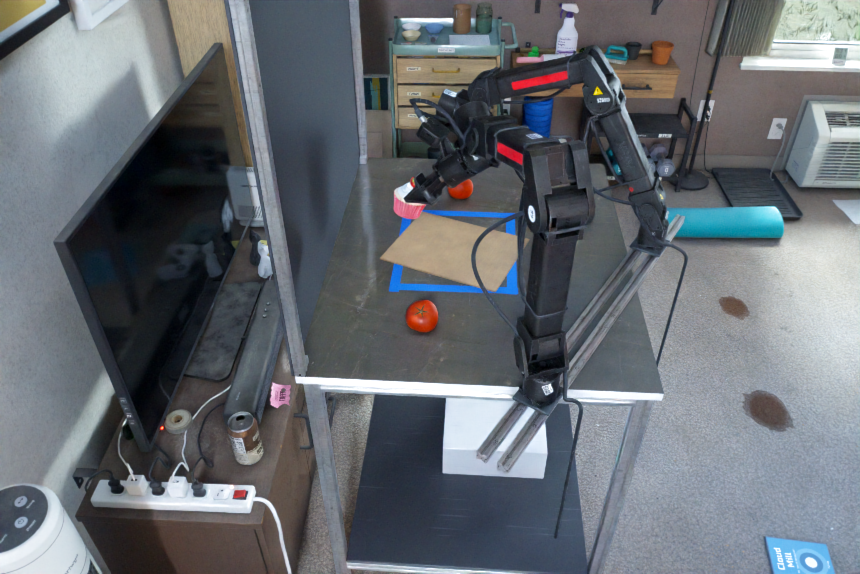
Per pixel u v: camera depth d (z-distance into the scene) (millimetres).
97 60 1634
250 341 1790
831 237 3155
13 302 1337
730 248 3091
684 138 3562
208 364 1788
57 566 982
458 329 1371
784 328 2670
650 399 1244
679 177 3424
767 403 2367
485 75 1467
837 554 1923
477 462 1843
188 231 1681
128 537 1509
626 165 1437
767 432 2270
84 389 1610
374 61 3378
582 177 959
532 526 1755
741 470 2153
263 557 1545
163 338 1546
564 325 1378
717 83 3371
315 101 1351
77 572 1027
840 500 2062
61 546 983
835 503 2054
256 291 2023
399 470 1893
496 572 1672
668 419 2319
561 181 980
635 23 3210
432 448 1951
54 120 1462
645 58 3235
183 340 1663
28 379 1390
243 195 2118
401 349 1327
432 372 1279
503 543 1718
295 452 1773
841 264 2992
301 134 1253
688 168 3655
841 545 1945
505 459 1101
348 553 1700
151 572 1601
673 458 2193
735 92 3395
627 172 1446
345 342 1344
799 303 2787
